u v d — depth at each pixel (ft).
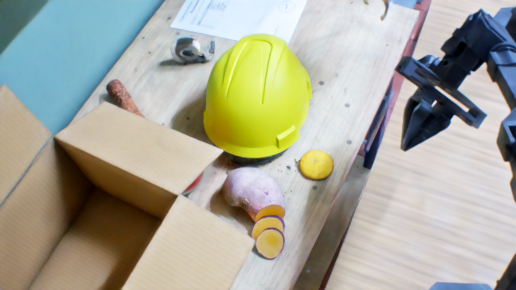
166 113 3.567
